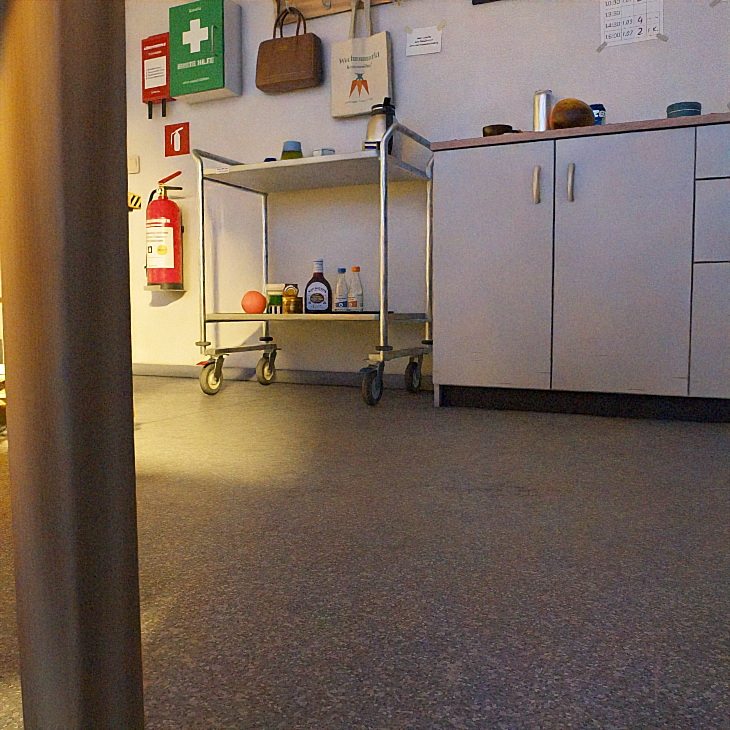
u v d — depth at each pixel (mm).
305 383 3094
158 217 3181
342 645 694
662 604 784
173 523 1091
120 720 446
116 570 440
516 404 2290
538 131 2136
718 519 1098
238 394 2726
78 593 413
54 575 416
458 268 2286
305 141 3022
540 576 871
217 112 3212
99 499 426
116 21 424
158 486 1318
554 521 1097
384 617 757
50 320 402
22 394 417
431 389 2837
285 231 3098
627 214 2048
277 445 1713
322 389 2888
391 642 700
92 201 413
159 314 3446
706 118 1932
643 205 2027
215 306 3293
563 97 2543
